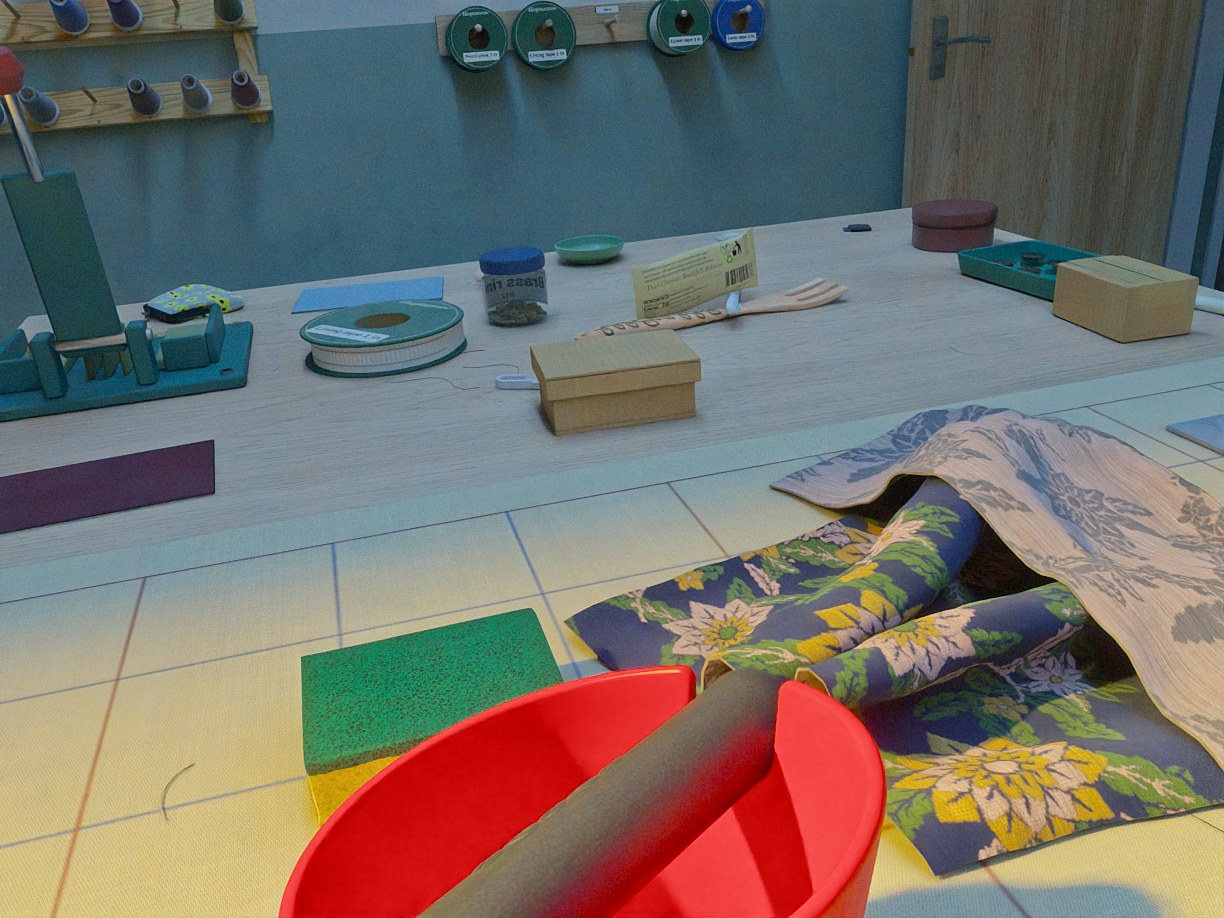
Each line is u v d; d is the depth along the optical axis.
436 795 0.275
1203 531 0.516
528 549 0.569
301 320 1.128
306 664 0.421
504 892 0.209
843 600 0.411
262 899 0.351
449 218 2.649
